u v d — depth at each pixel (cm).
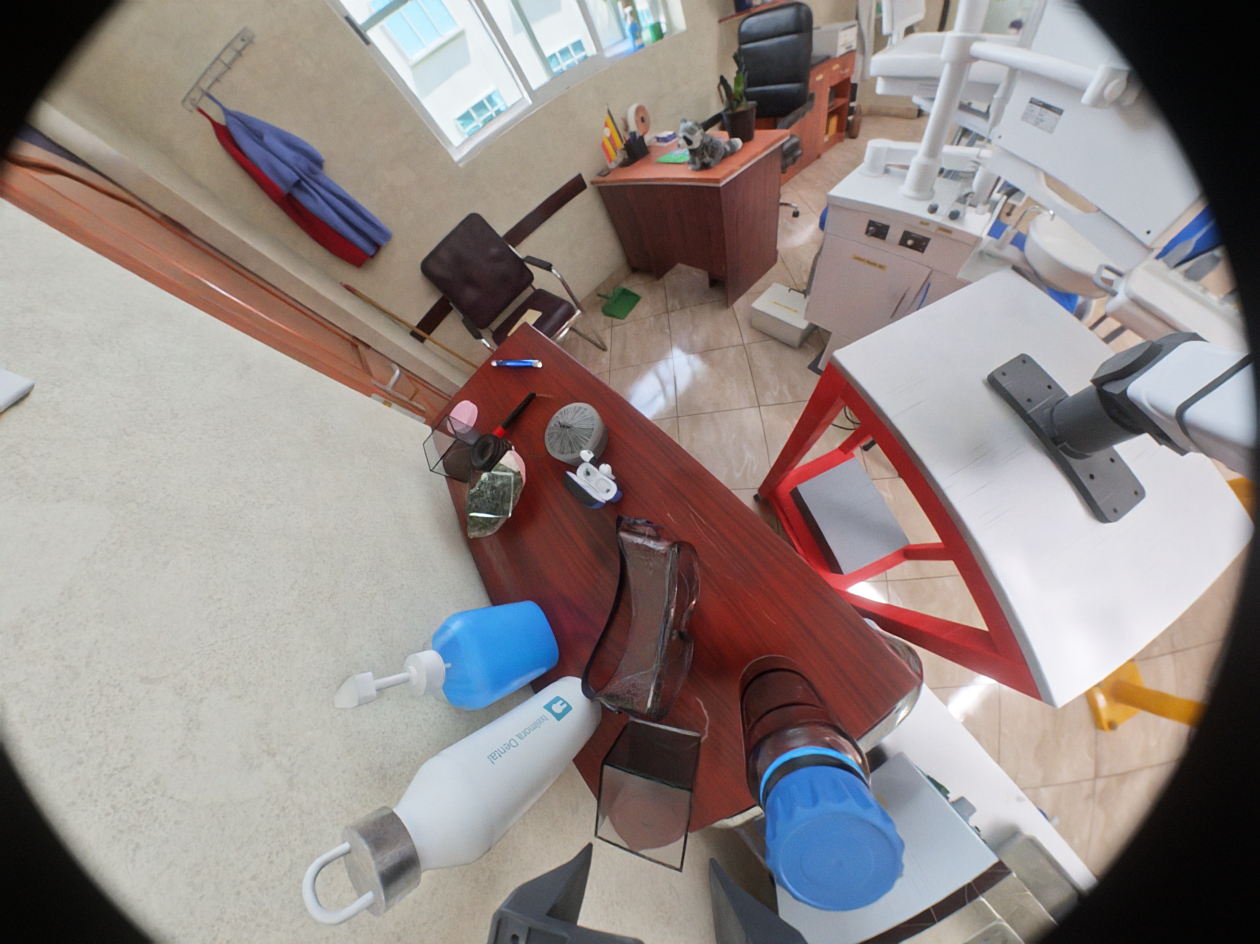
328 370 44.2
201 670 8.6
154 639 7.2
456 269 123.0
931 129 25.3
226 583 13.0
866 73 105.0
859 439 66.1
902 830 11.4
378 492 34.8
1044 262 22.0
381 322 113.1
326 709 13.2
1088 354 11.5
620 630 26.6
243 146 43.0
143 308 14.6
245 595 13.8
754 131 83.6
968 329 19.8
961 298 20.9
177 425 14.9
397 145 77.0
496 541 38.2
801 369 112.5
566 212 139.3
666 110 116.5
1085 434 9.6
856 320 71.3
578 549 32.2
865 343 25.9
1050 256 20.3
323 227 77.0
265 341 33.7
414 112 71.2
